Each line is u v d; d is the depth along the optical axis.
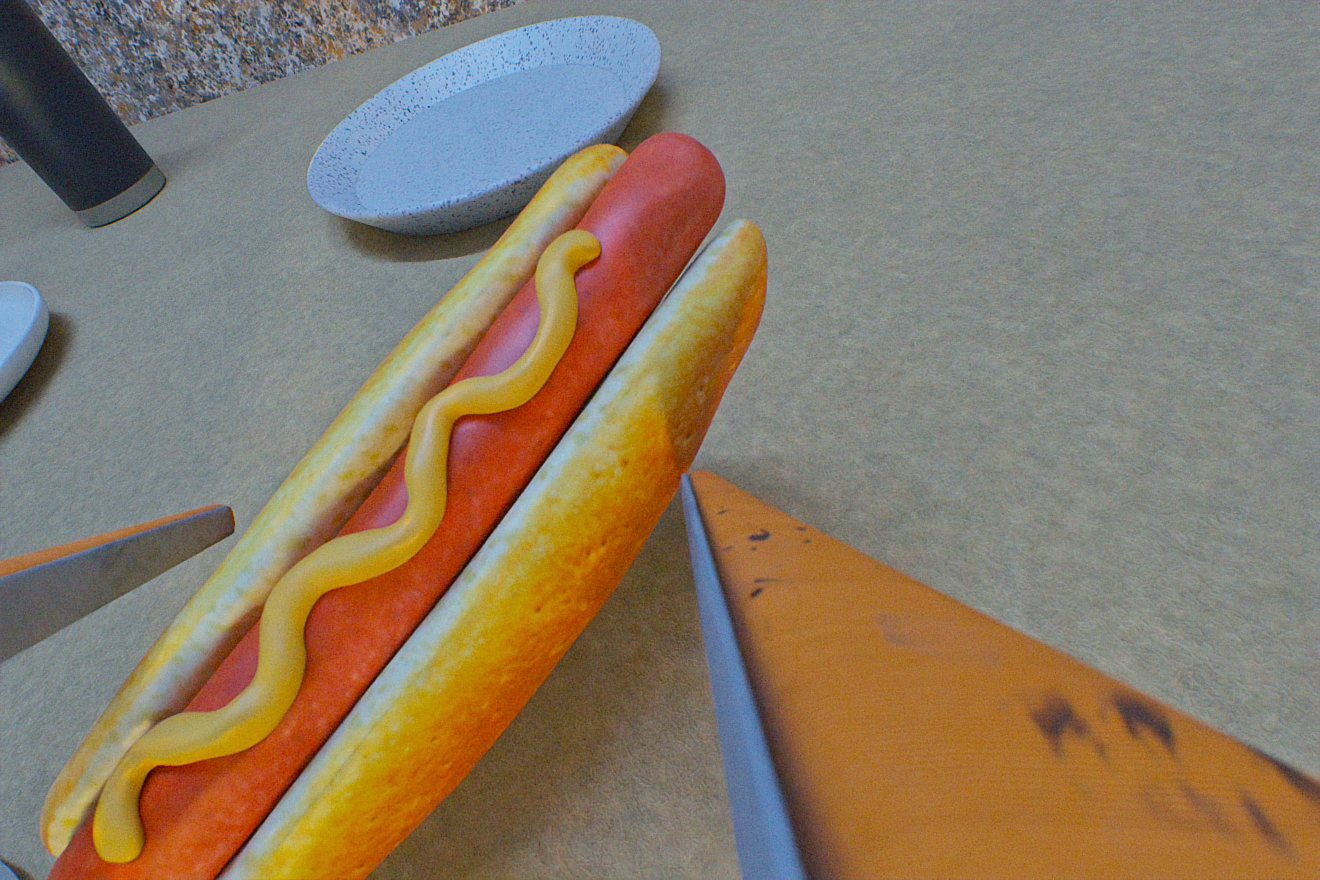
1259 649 0.107
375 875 0.127
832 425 0.160
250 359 0.270
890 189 0.212
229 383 0.263
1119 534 0.124
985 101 0.226
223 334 0.292
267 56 0.551
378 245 0.301
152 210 0.440
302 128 0.453
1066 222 0.179
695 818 0.116
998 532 0.132
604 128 0.250
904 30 0.276
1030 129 0.209
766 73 0.290
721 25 0.340
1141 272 0.161
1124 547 0.123
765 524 0.057
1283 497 0.120
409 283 0.270
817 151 0.238
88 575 0.080
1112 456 0.134
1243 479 0.124
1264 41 0.201
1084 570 0.122
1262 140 0.176
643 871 0.114
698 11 0.362
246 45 0.546
